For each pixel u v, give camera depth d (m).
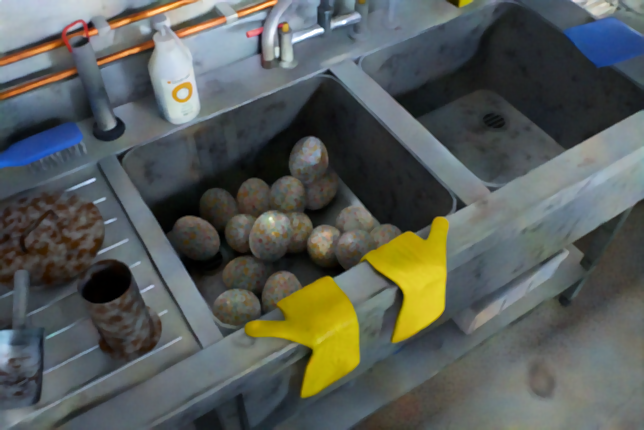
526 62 1.612
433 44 1.519
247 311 1.215
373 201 1.438
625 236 2.195
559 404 1.807
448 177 1.176
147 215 1.109
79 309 0.995
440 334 1.707
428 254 1.043
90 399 0.902
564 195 1.166
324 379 1.046
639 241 2.182
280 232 1.260
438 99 1.683
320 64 1.382
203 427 1.537
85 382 0.918
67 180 1.166
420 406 1.799
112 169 1.177
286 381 1.054
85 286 0.876
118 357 0.940
